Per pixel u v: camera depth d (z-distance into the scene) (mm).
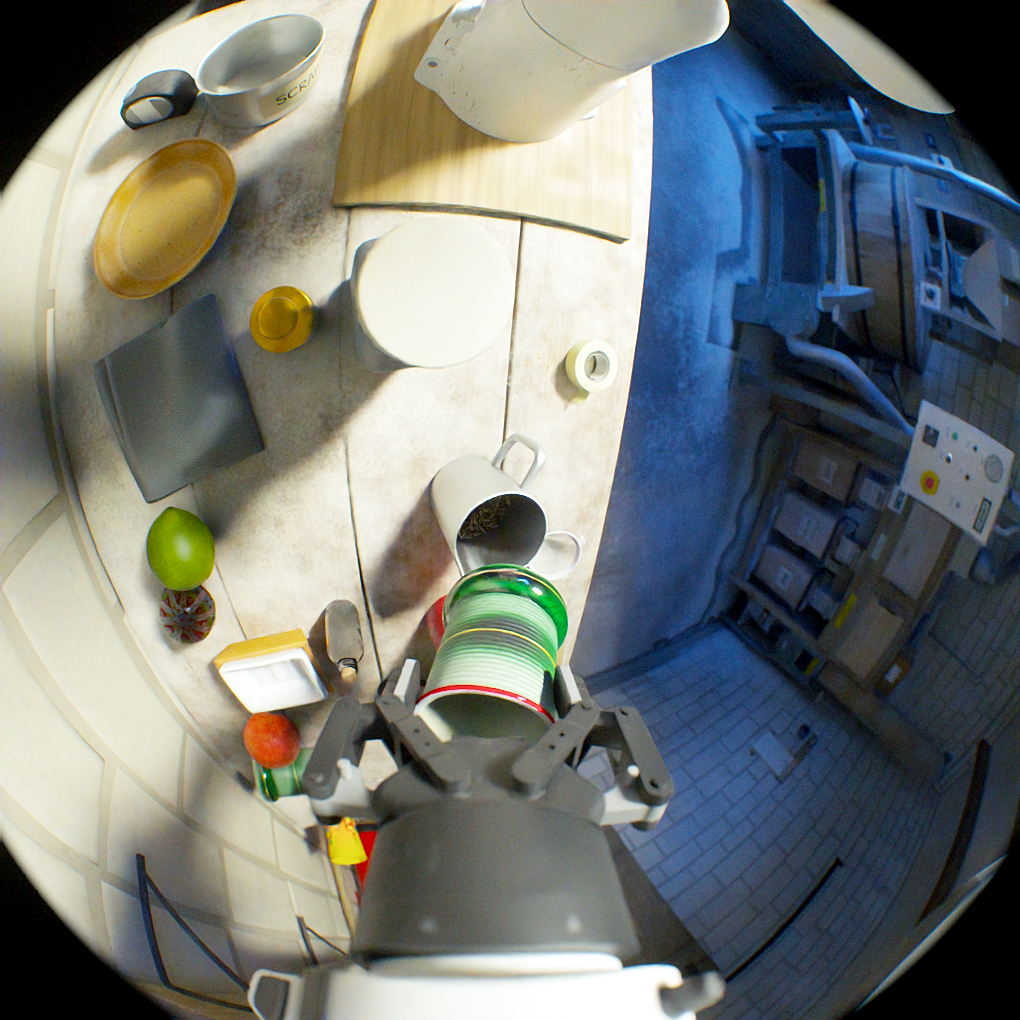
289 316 196
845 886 704
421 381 327
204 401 226
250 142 148
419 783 110
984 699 746
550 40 95
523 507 366
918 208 520
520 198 264
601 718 160
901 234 589
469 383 346
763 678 2350
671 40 68
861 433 1702
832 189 807
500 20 90
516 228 287
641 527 1900
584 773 1774
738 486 2159
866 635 1536
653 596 2273
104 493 220
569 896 53
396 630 446
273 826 496
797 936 567
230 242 193
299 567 356
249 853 347
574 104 174
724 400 1751
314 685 389
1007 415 669
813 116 540
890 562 1400
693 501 2004
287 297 205
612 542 1854
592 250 324
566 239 309
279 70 106
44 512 150
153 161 97
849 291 972
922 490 799
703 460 1883
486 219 274
